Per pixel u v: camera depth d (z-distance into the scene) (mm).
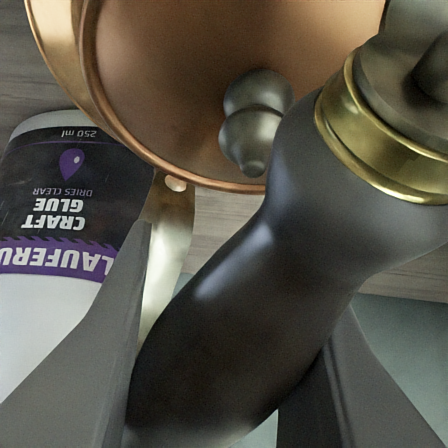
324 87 96
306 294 108
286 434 137
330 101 94
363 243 95
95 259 272
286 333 113
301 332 113
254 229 111
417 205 91
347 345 119
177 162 198
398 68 91
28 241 280
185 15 163
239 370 120
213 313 118
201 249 369
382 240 94
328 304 110
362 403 110
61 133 314
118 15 172
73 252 274
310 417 123
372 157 90
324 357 118
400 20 96
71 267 270
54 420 108
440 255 341
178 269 219
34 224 285
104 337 120
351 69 93
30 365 254
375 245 94
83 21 177
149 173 301
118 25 173
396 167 89
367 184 91
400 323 363
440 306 367
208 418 129
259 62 163
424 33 96
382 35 94
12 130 342
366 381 114
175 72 171
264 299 111
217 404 126
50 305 262
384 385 113
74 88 217
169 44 168
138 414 141
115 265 134
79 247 275
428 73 88
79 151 306
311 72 162
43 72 317
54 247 276
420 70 89
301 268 105
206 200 347
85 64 185
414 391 341
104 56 181
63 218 285
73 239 278
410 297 363
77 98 220
